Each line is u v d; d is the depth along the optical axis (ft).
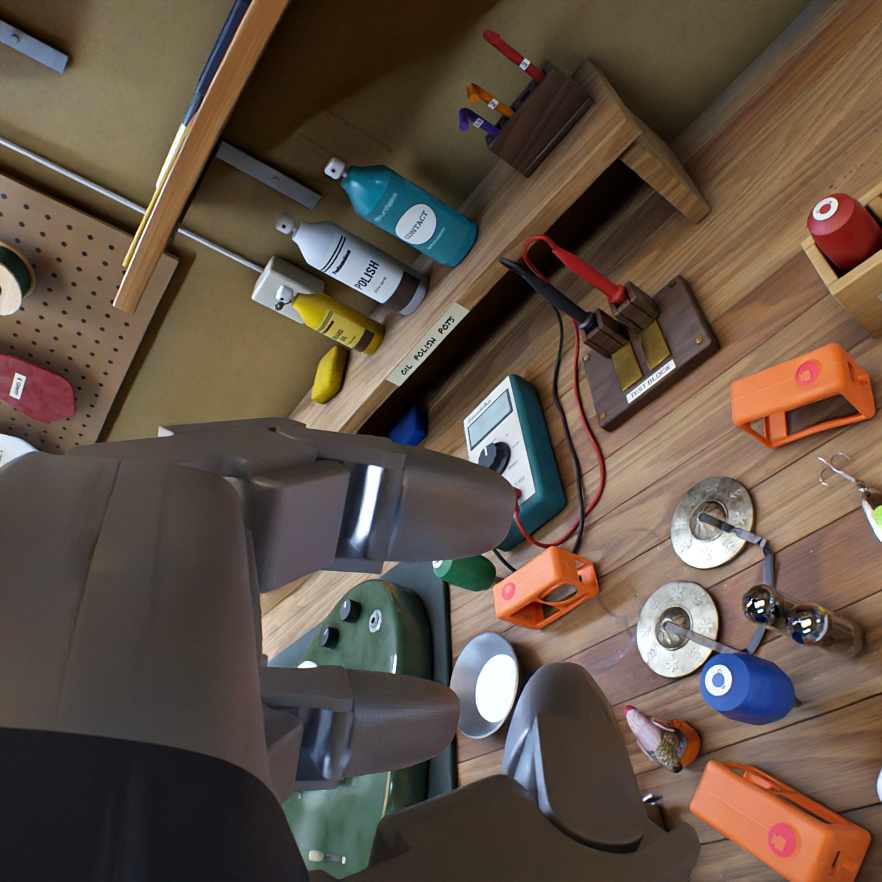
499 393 2.158
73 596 0.172
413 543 0.439
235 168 2.131
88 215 2.172
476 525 0.457
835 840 0.833
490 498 0.460
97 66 1.845
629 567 1.566
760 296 1.517
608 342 1.804
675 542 1.458
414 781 1.800
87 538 0.198
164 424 3.105
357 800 1.843
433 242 1.983
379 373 2.278
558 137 1.778
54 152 2.049
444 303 2.039
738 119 1.805
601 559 1.656
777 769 1.072
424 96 1.960
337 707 0.459
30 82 1.866
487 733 1.643
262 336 2.702
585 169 1.649
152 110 1.963
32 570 0.176
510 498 0.477
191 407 3.018
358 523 0.452
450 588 2.179
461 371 2.705
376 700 0.479
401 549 0.439
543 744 0.299
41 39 1.770
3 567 0.173
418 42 1.832
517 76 1.910
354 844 1.767
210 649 0.179
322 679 0.478
